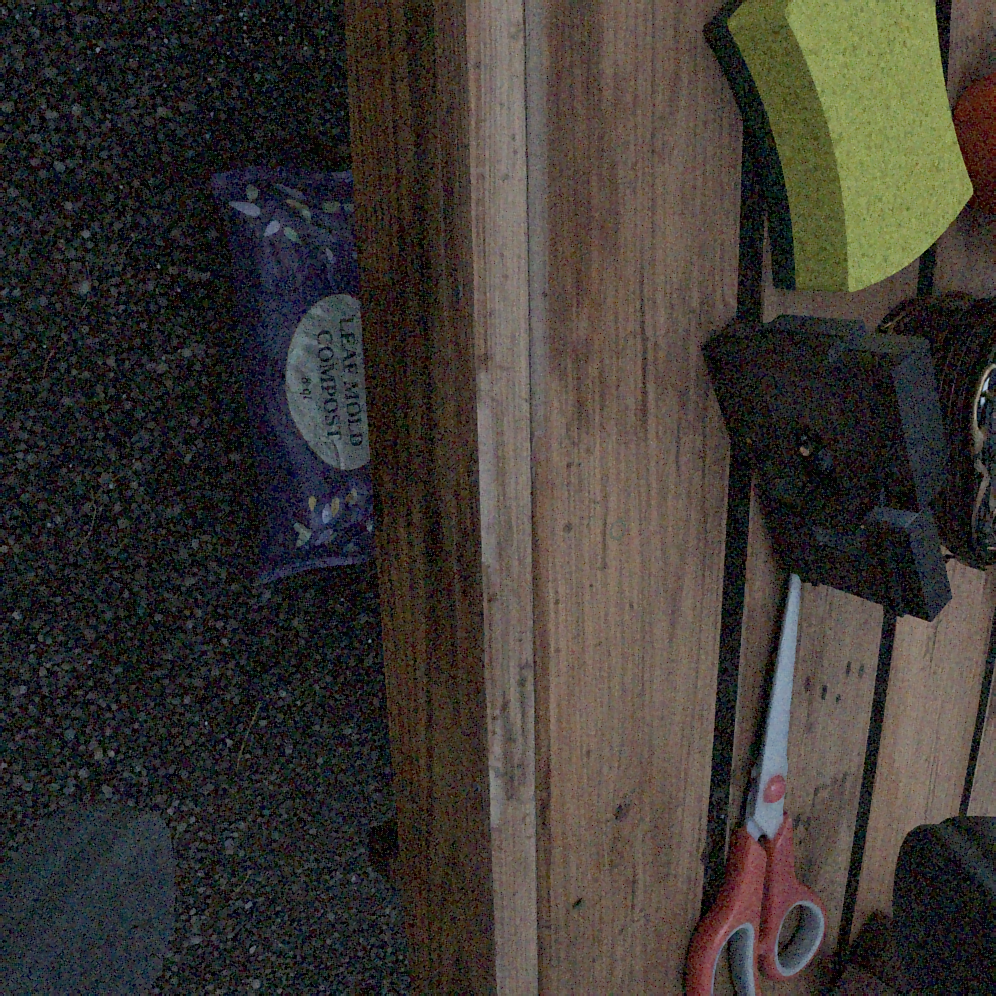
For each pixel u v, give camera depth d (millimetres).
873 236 241
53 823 86
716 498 270
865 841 382
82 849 82
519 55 197
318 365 921
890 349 209
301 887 1199
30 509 894
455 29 194
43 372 868
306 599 1102
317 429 940
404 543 303
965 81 295
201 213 919
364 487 983
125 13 824
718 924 315
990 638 405
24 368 858
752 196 250
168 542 989
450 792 310
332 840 1205
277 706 1109
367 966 1299
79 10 808
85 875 78
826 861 365
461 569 239
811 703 328
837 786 354
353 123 279
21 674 924
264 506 985
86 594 946
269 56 917
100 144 851
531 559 236
